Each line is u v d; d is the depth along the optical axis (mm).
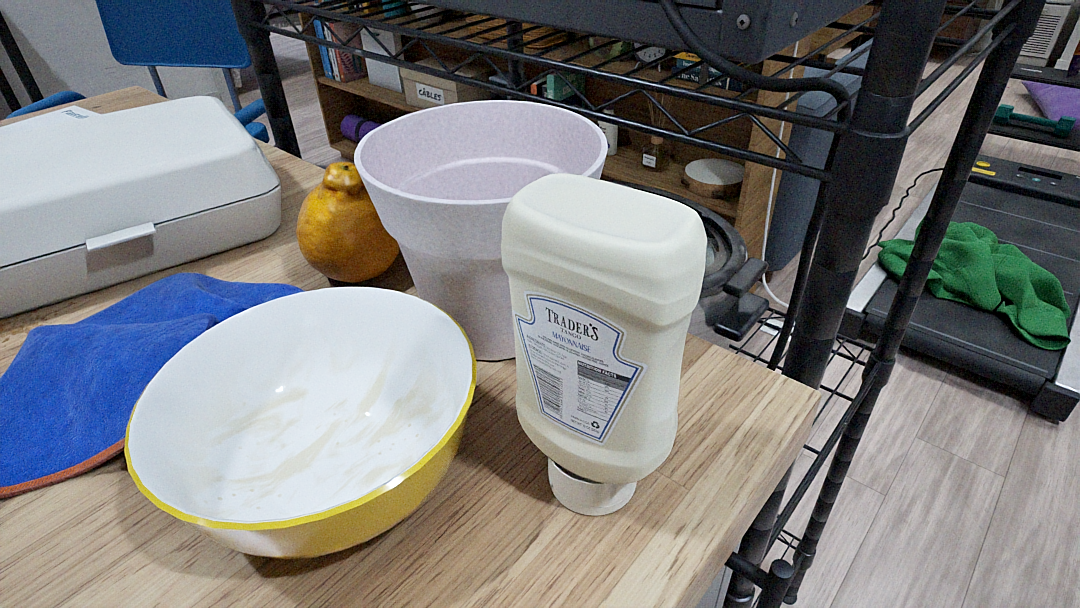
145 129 475
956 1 3481
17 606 259
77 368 331
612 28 409
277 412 323
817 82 341
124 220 419
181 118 492
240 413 314
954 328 1641
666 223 205
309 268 455
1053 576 1199
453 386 305
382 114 2788
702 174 1706
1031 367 1518
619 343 217
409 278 442
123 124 485
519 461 311
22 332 404
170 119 490
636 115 1922
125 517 292
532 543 275
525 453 315
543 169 382
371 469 301
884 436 1481
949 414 1529
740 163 1772
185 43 1620
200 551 277
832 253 355
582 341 226
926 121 2985
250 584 264
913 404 1558
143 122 487
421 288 349
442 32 494
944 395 1579
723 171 1717
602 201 219
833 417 1532
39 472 310
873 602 1169
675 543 273
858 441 907
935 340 1609
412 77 2234
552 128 373
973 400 1563
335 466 303
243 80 3800
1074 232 1995
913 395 1582
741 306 705
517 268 225
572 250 203
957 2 3479
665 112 387
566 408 251
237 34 1576
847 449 918
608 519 284
